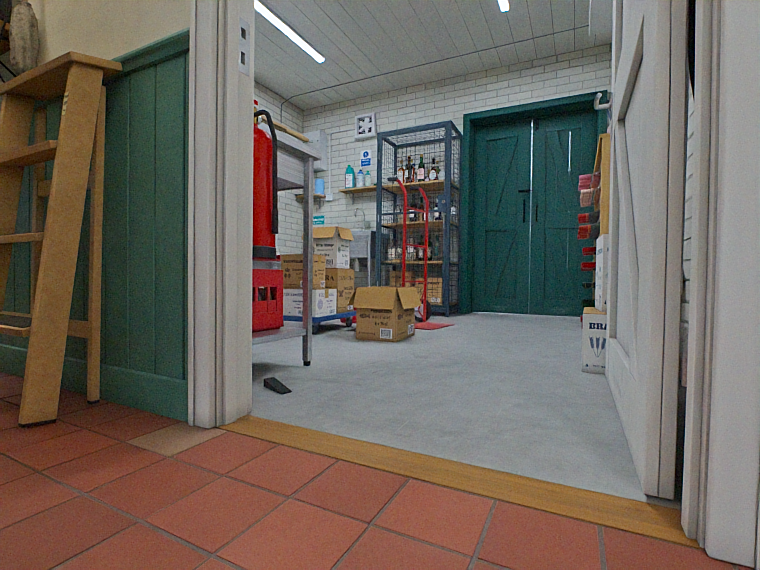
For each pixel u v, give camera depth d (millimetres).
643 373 689
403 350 2006
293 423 985
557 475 736
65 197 971
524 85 3871
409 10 3148
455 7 3105
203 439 880
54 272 953
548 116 3950
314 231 2805
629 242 975
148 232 1064
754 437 492
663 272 640
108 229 1147
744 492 497
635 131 1011
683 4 622
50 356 949
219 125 943
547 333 2710
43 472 720
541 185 4003
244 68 1008
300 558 510
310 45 3608
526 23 3285
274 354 1859
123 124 1108
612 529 576
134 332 1098
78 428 928
